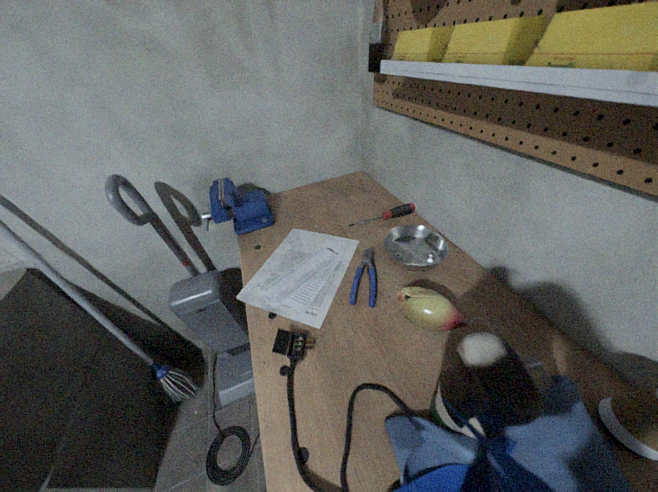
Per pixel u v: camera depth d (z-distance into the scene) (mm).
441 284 504
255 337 452
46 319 753
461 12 389
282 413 355
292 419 343
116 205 579
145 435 984
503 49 283
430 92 500
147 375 1106
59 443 686
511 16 327
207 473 954
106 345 938
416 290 414
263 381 391
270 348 433
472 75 309
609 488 228
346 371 391
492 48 293
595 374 355
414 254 562
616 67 203
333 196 828
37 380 678
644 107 245
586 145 296
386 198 785
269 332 458
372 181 884
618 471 242
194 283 874
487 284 493
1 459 558
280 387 382
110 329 870
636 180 266
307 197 840
